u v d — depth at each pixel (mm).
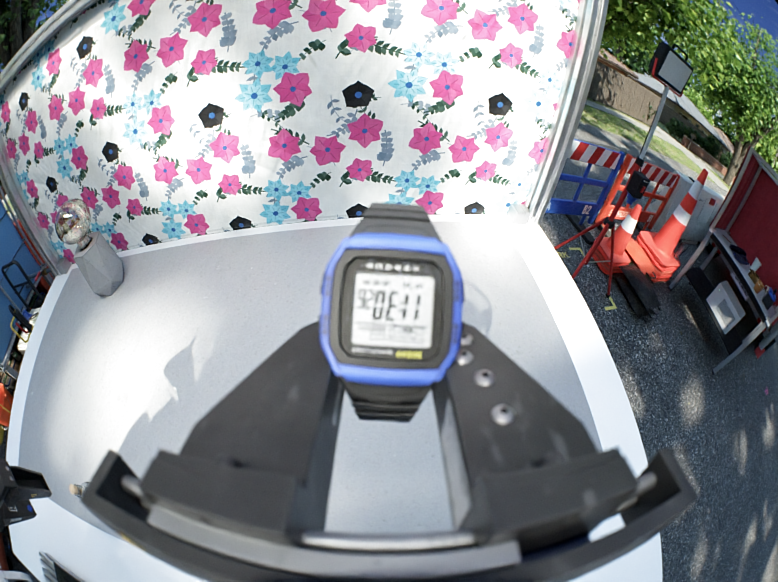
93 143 333
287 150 491
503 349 458
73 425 289
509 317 497
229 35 293
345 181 566
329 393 84
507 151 545
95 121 301
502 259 584
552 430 63
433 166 563
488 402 74
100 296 470
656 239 1796
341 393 106
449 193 619
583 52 324
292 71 375
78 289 479
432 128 496
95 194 421
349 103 440
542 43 351
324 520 63
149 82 302
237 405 72
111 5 133
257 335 453
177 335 438
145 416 342
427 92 438
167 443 325
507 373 85
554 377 428
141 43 234
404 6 307
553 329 485
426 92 438
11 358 879
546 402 72
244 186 530
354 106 446
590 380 423
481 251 594
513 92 439
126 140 367
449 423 77
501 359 92
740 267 1044
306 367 89
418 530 293
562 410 69
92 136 321
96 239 405
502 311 504
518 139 522
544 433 63
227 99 384
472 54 381
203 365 411
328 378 84
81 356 377
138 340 422
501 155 552
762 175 754
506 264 576
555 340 471
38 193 327
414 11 315
